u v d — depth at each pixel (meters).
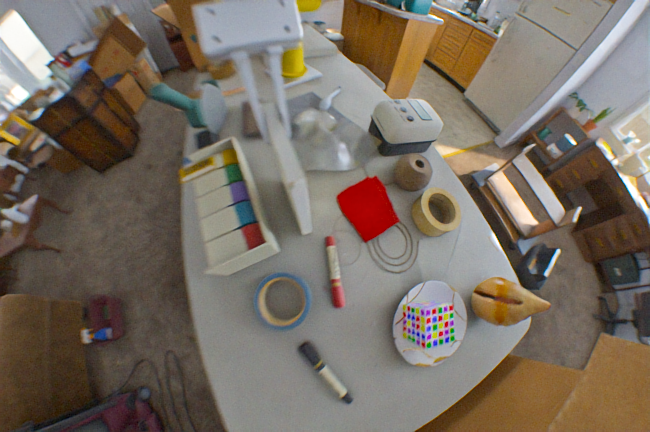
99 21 1.041
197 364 0.733
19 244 0.516
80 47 1.028
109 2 1.027
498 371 0.264
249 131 0.464
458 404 0.245
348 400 0.219
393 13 0.943
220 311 0.291
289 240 0.361
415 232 0.377
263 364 0.255
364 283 0.328
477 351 0.259
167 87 0.259
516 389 0.191
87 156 1.047
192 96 0.373
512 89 1.318
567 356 0.650
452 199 0.364
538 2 0.673
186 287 0.926
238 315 0.291
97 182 1.232
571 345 0.684
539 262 1.029
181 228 1.093
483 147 1.596
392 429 0.201
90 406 0.306
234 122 0.516
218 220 0.309
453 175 0.455
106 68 1.390
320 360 0.254
